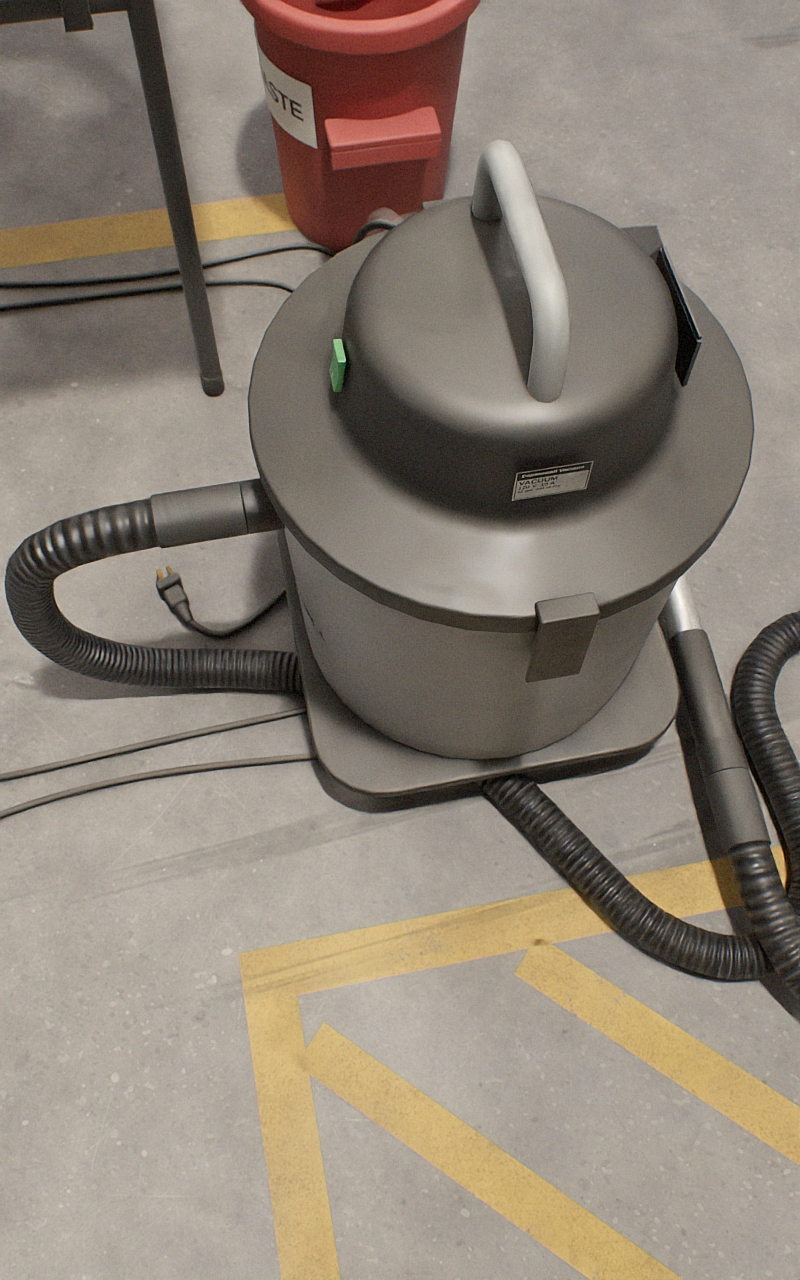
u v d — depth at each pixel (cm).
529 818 117.8
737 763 116.5
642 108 171.8
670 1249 103.6
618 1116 108.5
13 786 122.3
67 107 169.9
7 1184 105.2
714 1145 107.5
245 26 178.8
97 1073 109.5
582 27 180.0
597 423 80.5
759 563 136.2
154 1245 103.1
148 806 121.5
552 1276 102.5
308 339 94.9
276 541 136.6
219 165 164.9
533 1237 103.8
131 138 167.1
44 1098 108.5
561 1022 112.3
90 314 152.0
